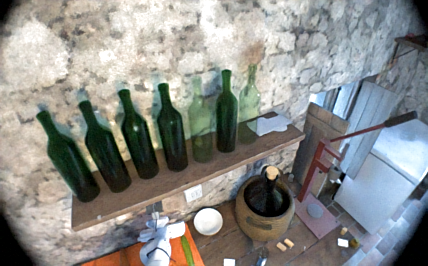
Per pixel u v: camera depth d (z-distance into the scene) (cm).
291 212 89.2
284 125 84.5
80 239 82.5
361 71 119.2
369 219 166.0
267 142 76.9
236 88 79.8
